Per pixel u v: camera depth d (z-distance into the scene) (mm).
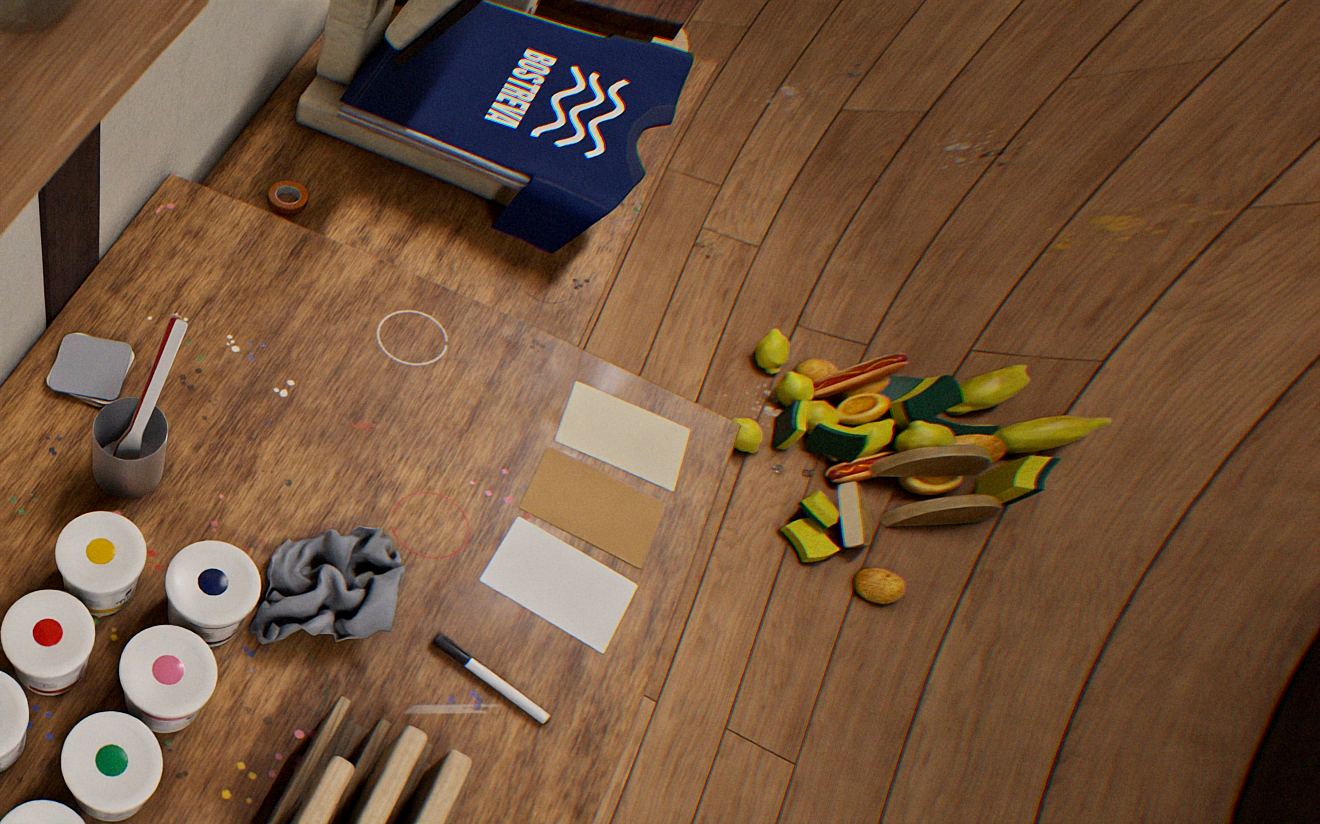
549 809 919
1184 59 2312
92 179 1118
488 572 1029
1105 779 1681
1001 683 1751
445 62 1379
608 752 939
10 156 603
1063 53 2367
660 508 1050
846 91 2414
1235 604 1803
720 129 2405
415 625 1009
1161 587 1819
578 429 1100
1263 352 2005
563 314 1299
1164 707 1730
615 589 1012
